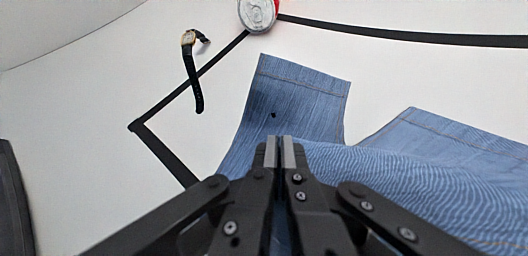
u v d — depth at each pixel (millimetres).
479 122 170
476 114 174
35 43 437
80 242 197
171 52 362
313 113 191
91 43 447
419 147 165
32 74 411
